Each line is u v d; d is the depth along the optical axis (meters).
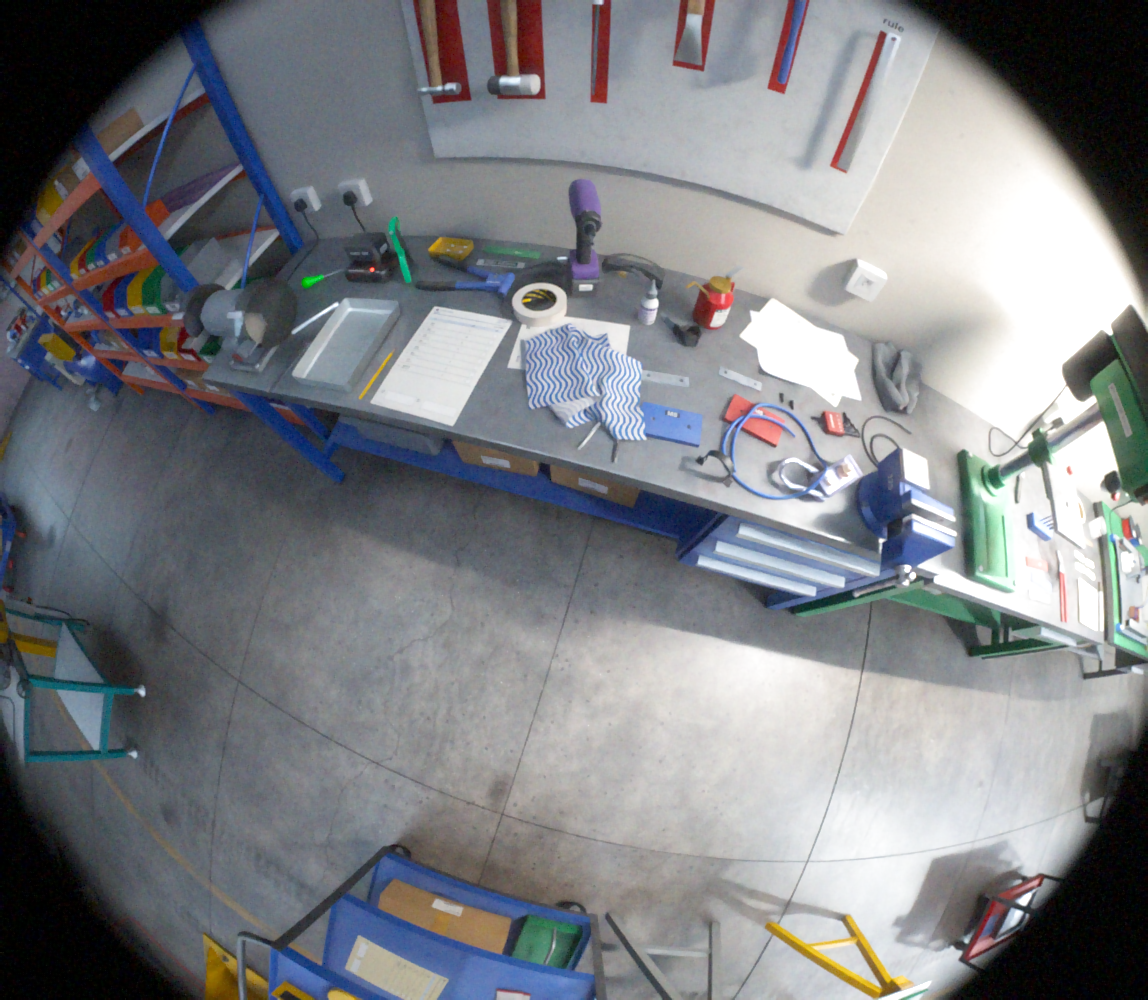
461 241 0.963
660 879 1.138
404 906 0.880
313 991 0.382
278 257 1.183
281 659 1.425
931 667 1.346
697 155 0.620
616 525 1.600
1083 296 0.336
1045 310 0.457
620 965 0.987
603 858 1.181
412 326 0.877
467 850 1.192
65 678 1.054
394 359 0.845
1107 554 0.647
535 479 1.472
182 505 1.667
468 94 0.576
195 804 1.151
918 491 0.611
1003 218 0.371
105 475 1.766
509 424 0.781
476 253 0.965
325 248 1.030
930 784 1.152
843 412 0.786
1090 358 0.339
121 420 1.920
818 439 0.767
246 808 1.183
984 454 0.816
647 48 0.419
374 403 0.806
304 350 0.869
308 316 0.917
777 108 0.453
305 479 1.692
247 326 0.686
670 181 0.712
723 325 0.866
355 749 1.317
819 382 0.815
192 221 0.962
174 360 1.226
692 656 1.432
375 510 1.636
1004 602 0.673
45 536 1.619
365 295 0.928
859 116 0.376
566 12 0.369
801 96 0.407
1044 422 0.714
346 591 1.524
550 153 0.706
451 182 0.835
